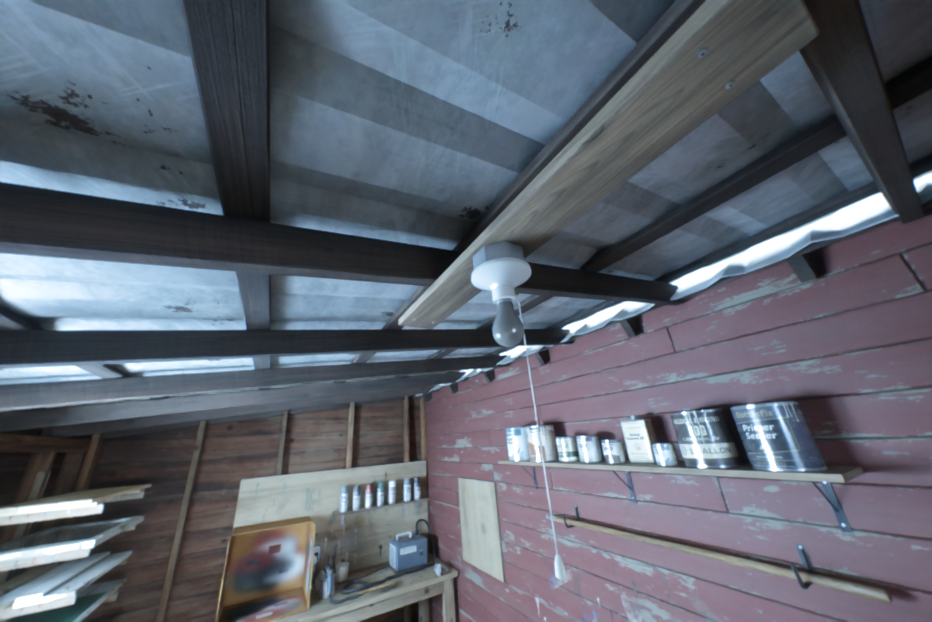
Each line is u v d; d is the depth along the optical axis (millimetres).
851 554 897
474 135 494
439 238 739
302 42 347
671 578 1276
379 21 329
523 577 1977
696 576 1205
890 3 402
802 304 1044
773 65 301
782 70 479
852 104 410
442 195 600
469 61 381
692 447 1104
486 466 2454
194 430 2591
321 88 386
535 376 2101
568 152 387
